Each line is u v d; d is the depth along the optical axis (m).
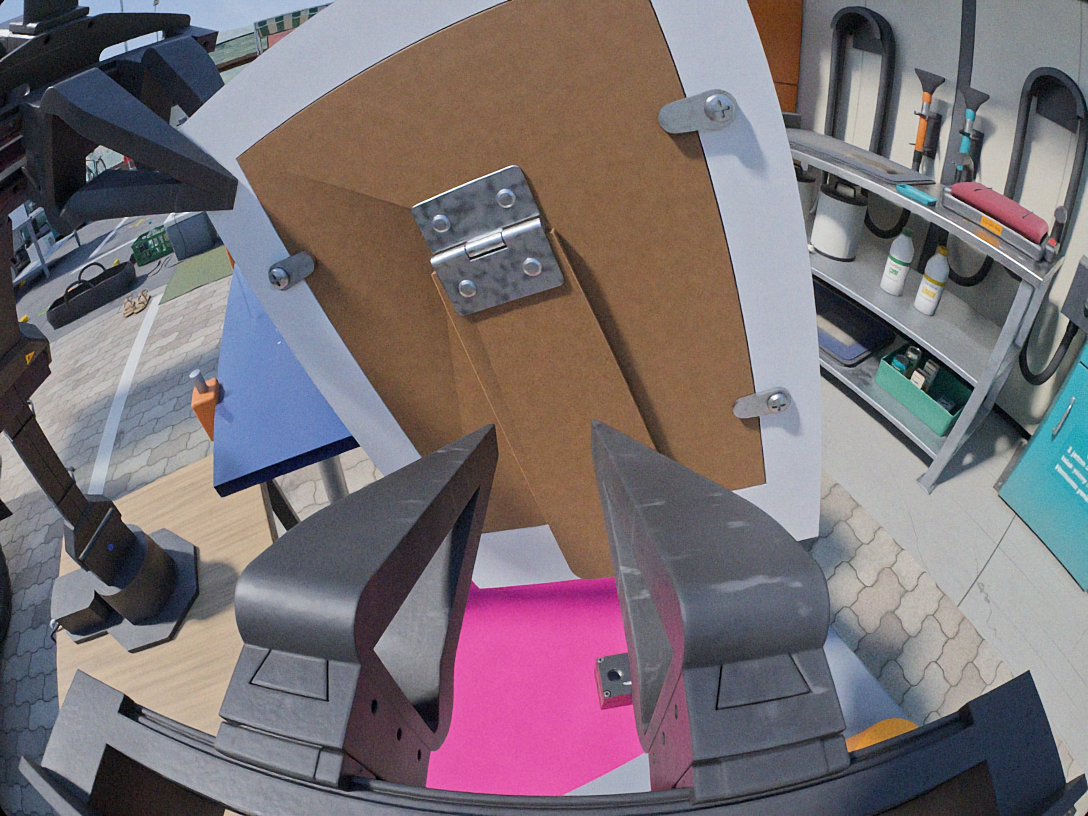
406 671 0.085
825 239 1.540
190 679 0.448
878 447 1.439
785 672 0.050
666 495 0.080
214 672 0.461
